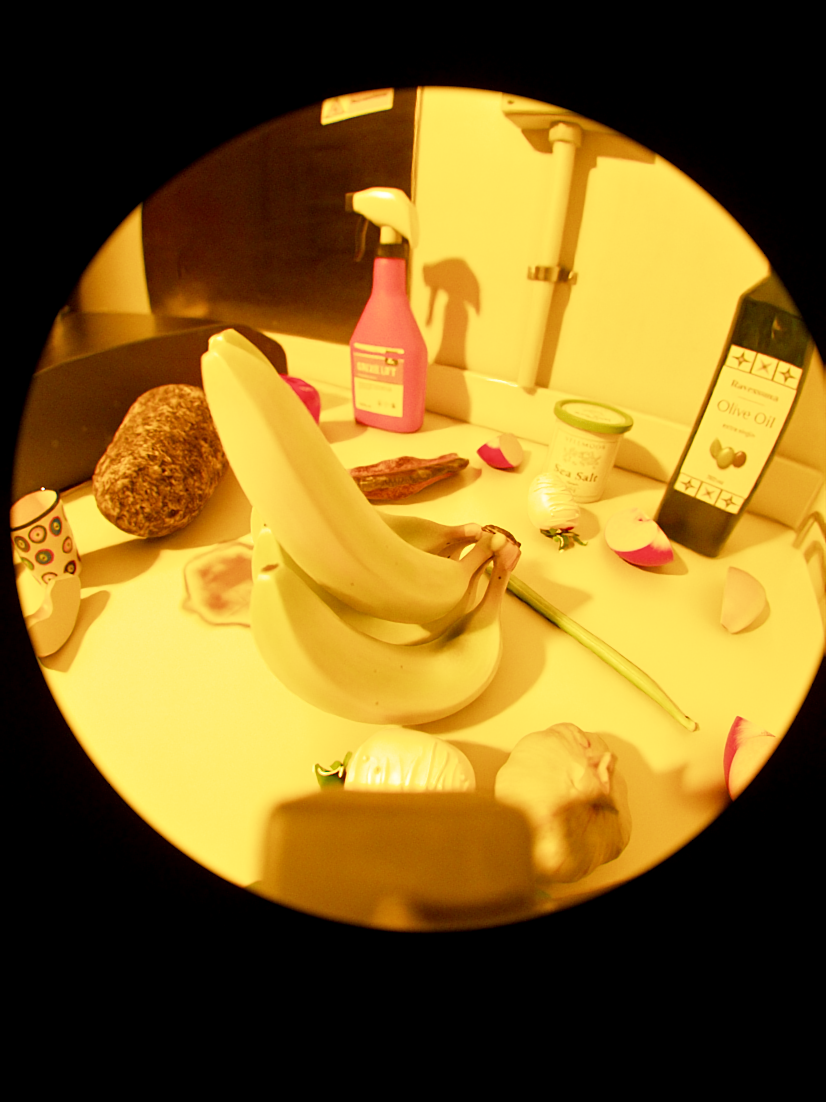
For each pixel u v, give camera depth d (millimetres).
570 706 187
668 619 241
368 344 429
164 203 707
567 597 254
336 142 447
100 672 175
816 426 312
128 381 333
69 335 412
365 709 138
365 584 139
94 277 1122
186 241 719
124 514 232
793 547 322
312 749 161
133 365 331
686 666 209
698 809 139
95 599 216
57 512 205
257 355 133
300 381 419
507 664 207
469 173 392
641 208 321
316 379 664
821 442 314
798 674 198
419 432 488
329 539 126
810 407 309
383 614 154
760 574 286
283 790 144
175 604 222
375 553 138
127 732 152
